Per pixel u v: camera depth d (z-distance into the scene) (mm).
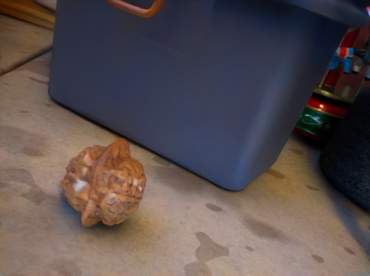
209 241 237
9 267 176
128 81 303
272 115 268
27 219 206
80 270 187
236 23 256
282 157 393
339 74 461
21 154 257
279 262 240
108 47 303
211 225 252
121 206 198
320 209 319
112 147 198
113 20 295
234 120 275
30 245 191
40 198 224
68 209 223
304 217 299
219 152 287
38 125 298
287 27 243
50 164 257
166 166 303
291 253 252
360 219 325
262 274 225
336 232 294
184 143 297
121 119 313
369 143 335
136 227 227
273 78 256
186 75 283
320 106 430
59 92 330
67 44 315
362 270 260
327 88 447
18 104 318
